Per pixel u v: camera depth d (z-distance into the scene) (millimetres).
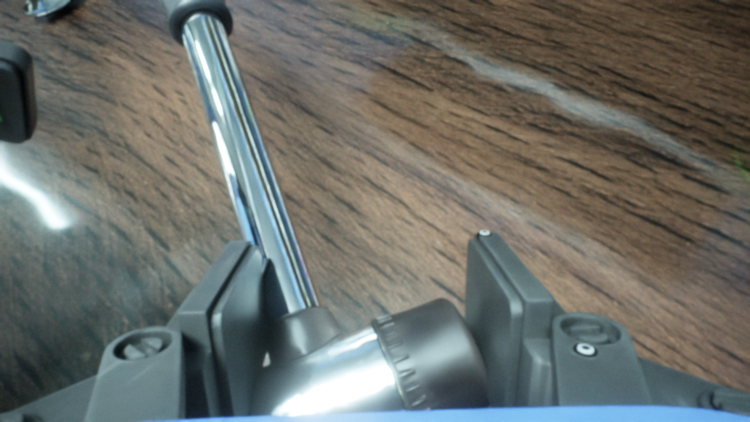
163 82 318
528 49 314
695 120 277
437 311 114
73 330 234
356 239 251
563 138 276
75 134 300
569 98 291
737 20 318
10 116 121
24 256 257
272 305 123
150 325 233
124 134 297
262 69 319
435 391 105
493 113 289
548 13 331
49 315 239
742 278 228
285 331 118
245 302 106
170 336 84
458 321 110
